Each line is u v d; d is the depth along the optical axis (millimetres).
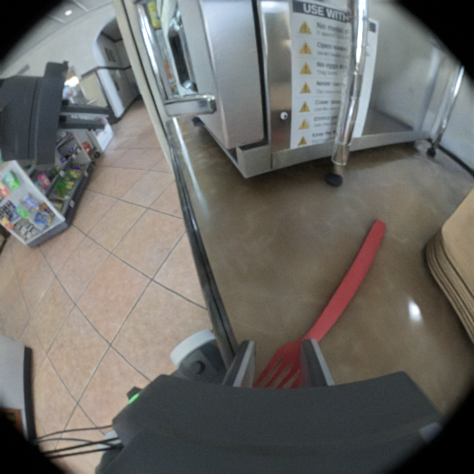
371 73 130
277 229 181
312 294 138
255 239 178
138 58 333
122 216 1376
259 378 89
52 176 1387
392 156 241
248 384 81
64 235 1394
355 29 72
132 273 1032
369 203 184
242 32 92
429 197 175
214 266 167
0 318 881
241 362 83
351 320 118
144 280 992
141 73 368
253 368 100
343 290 128
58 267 1157
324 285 140
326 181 211
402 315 108
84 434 443
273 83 130
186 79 371
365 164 231
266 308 137
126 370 688
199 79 160
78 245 1271
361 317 117
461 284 78
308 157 207
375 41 97
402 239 149
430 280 116
